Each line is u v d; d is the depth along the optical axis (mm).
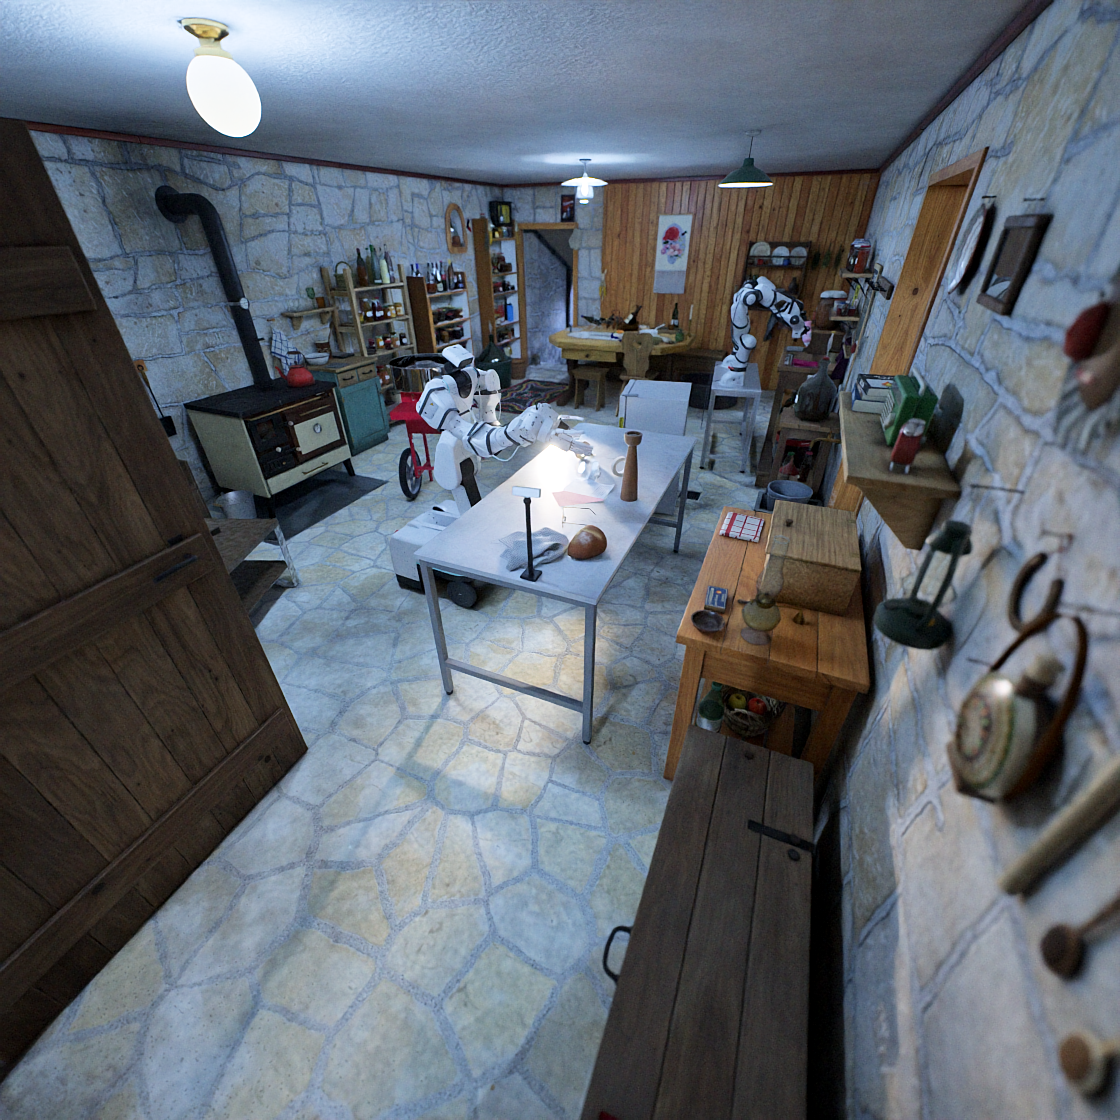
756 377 4435
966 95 2035
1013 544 846
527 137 3326
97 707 1329
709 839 1325
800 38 1623
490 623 2769
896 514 1272
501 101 2390
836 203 5503
